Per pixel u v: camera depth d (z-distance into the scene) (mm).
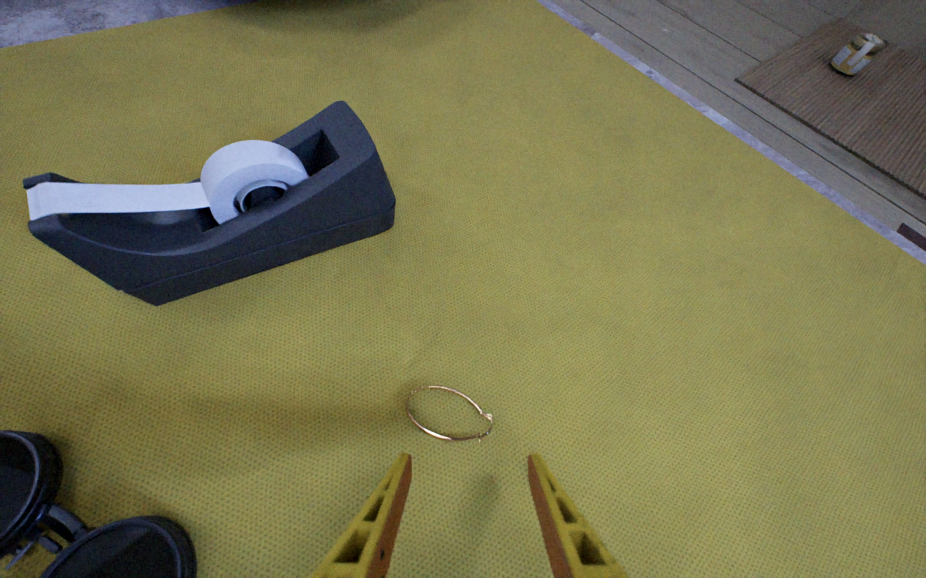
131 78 284
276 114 286
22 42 288
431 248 244
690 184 315
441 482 177
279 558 154
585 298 241
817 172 449
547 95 351
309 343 201
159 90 281
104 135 252
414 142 292
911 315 275
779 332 250
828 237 306
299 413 183
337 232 218
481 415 195
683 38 581
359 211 213
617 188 299
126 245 165
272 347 197
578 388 210
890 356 253
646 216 288
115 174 238
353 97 309
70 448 163
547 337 223
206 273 193
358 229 226
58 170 233
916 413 233
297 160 201
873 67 621
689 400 216
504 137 311
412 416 190
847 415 225
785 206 318
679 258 270
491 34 393
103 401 174
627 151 325
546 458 189
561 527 101
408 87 327
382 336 209
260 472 168
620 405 208
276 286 215
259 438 175
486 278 238
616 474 190
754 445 208
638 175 311
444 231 252
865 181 454
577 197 287
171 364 186
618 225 278
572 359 218
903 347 258
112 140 251
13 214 214
